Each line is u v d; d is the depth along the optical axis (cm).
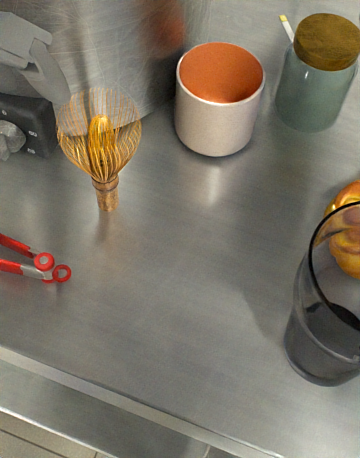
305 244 51.9
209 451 53.3
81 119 52.3
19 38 34.7
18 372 104.4
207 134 52.8
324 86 62.1
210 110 50.0
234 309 48.4
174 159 56.1
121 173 54.9
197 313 48.0
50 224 51.7
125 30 45.6
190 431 46.1
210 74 56.8
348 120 59.7
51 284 48.7
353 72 63.4
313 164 56.6
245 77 55.6
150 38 47.9
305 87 61.8
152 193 53.9
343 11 68.5
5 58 34.6
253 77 54.4
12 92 49.2
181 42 51.7
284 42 65.2
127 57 48.0
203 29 55.2
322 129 58.9
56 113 51.2
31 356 45.5
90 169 48.6
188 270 50.0
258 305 48.7
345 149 57.8
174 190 54.2
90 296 48.3
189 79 56.0
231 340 47.0
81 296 48.3
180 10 48.3
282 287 49.6
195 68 55.3
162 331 47.1
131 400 44.7
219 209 53.4
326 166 56.6
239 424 43.6
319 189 55.1
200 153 55.6
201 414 43.9
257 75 53.4
